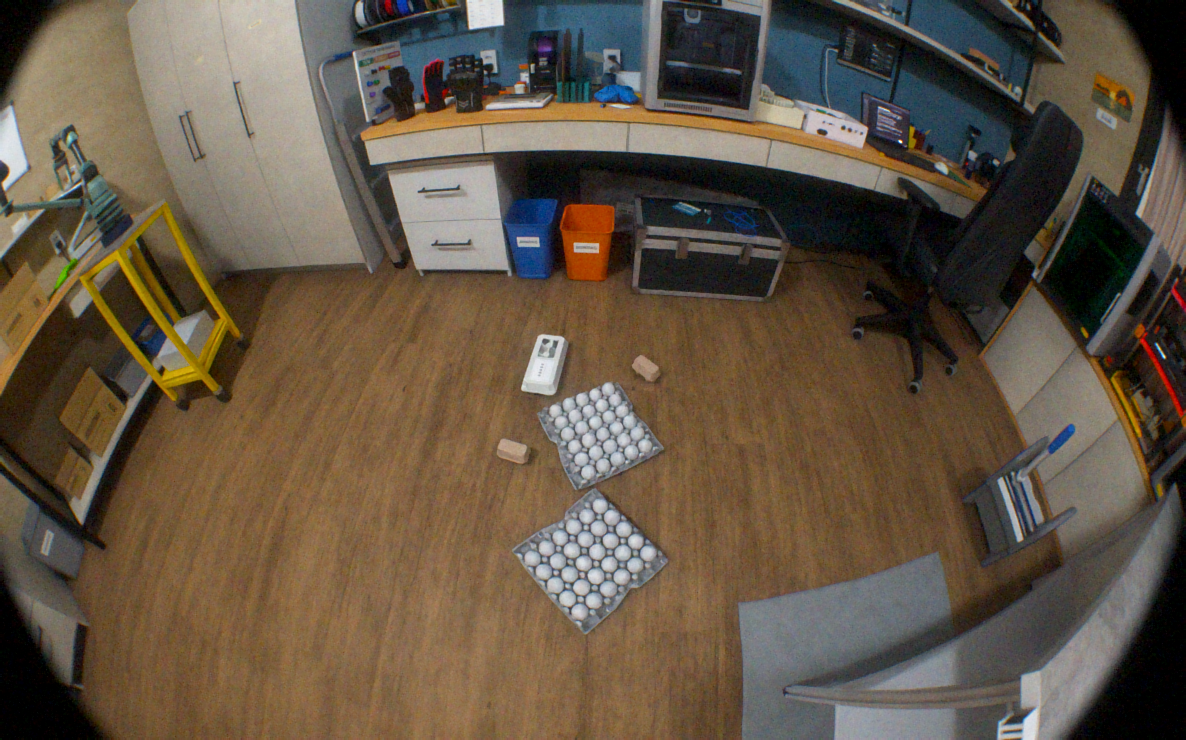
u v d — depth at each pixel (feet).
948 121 4.190
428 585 2.752
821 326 5.000
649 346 4.761
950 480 3.074
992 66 2.674
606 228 5.774
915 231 3.438
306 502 3.169
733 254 4.808
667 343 4.794
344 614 2.422
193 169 4.148
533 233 5.085
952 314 5.248
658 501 3.375
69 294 1.725
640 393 4.266
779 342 4.786
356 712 1.756
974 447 3.306
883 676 1.402
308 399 4.123
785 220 6.504
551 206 5.586
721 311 5.212
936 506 2.895
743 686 2.058
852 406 4.003
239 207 4.859
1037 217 1.991
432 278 5.808
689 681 2.166
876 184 3.735
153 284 3.247
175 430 3.505
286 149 4.177
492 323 5.069
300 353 4.682
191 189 4.446
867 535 2.865
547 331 4.956
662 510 3.310
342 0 3.398
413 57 4.780
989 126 3.850
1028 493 2.044
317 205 4.927
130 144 2.934
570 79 4.178
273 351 4.705
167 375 3.364
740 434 3.849
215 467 3.247
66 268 1.770
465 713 1.946
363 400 4.156
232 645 1.820
